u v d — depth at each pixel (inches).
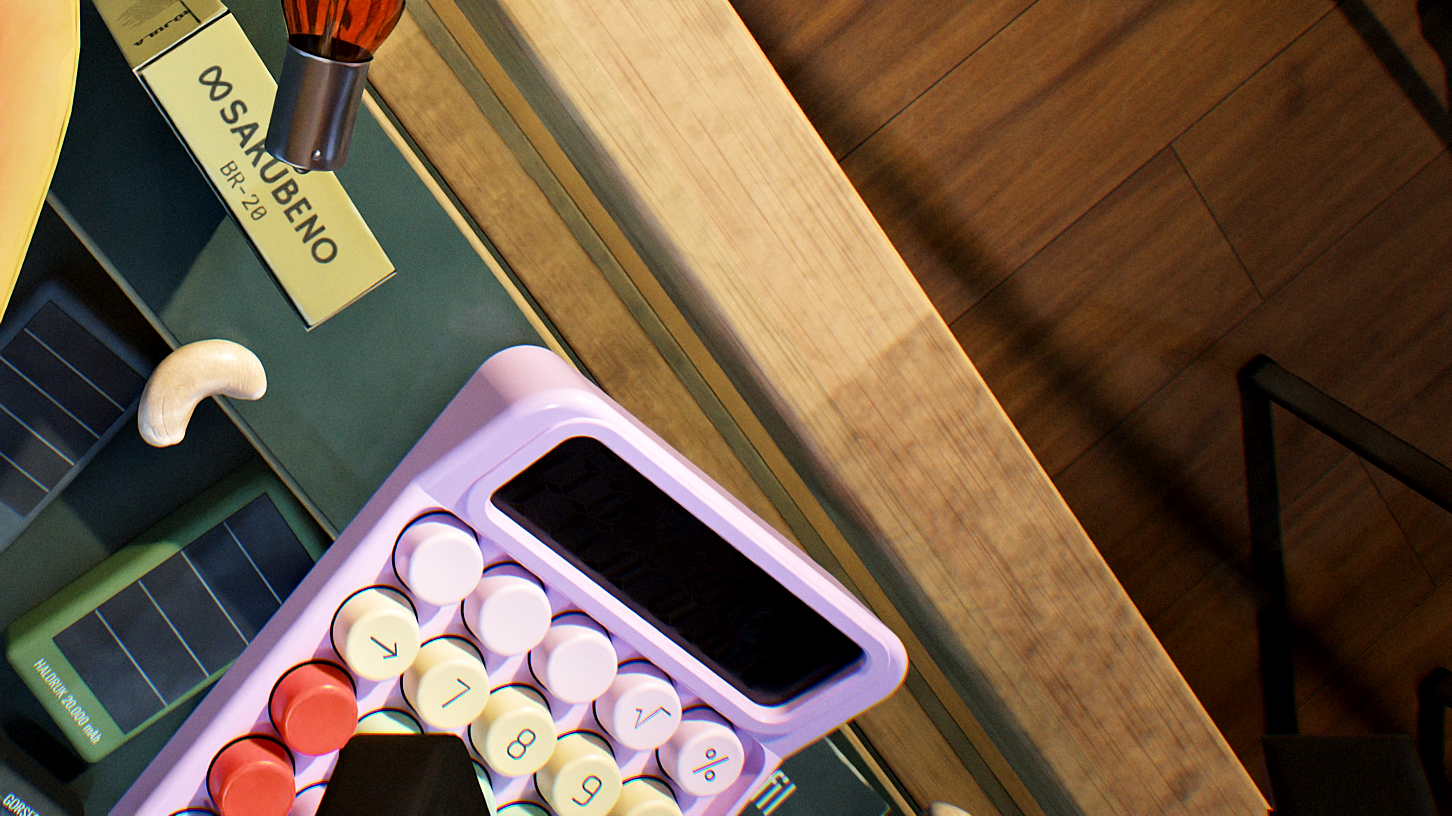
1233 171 57.98
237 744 12.85
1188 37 56.69
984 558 14.45
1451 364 61.40
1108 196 57.07
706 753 13.49
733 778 13.57
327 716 12.72
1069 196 56.74
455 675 12.88
